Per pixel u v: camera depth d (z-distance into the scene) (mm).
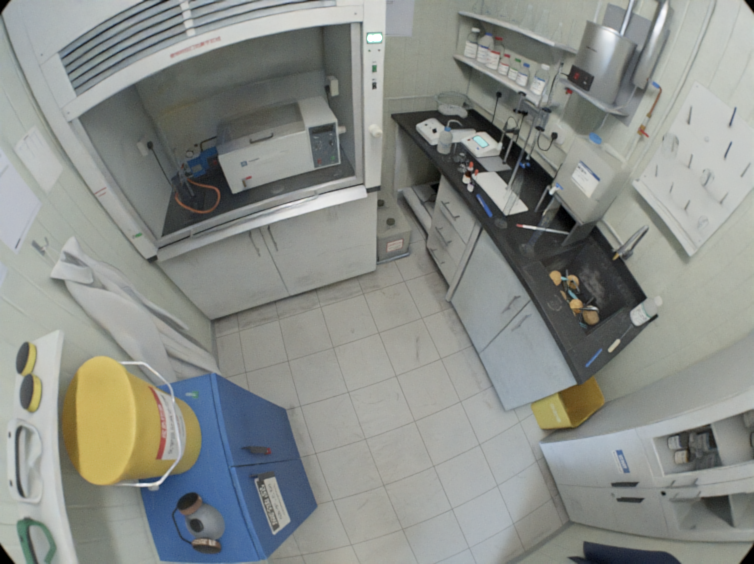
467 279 1535
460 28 1296
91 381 412
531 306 1053
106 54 382
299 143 1177
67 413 354
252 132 1322
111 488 418
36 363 286
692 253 619
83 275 569
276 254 1479
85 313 597
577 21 716
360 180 1252
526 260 1079
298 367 1676
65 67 334
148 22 387
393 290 1980
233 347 1723
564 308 959
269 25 569
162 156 1228
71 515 231
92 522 279
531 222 1201
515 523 1120
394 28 1228
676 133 563
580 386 1367
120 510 399
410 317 1873
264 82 1209
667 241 771
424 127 1531
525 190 1329
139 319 775
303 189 1195
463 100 1807
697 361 662
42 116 366
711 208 517
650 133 688
